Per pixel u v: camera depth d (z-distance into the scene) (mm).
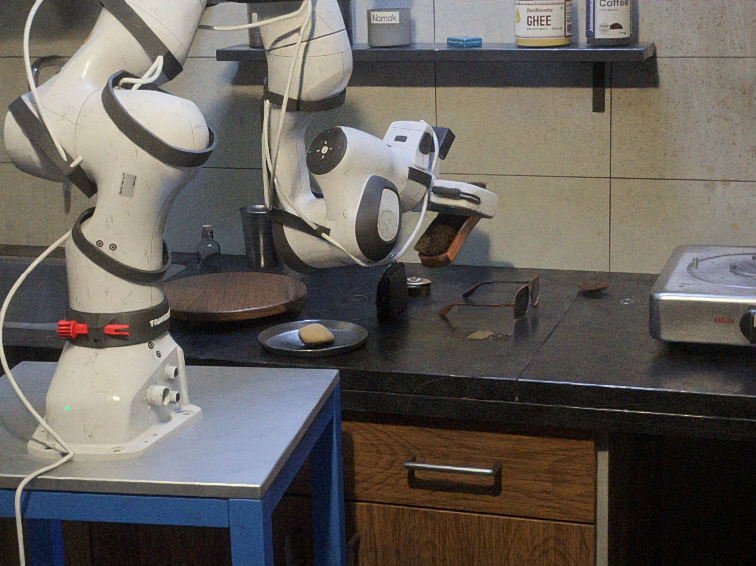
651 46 2356
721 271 2097
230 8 2605
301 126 1988
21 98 1692
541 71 2459
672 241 2458
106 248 1656
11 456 1636
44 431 1687
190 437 1679
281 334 2175
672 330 1993
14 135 1677
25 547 2286
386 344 2116
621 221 2477
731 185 2406
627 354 2033
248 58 2483
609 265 2502
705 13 2354
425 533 2063
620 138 2444
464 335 2149
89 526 2245
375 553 2095
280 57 1900
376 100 2561
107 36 1678
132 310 1681
